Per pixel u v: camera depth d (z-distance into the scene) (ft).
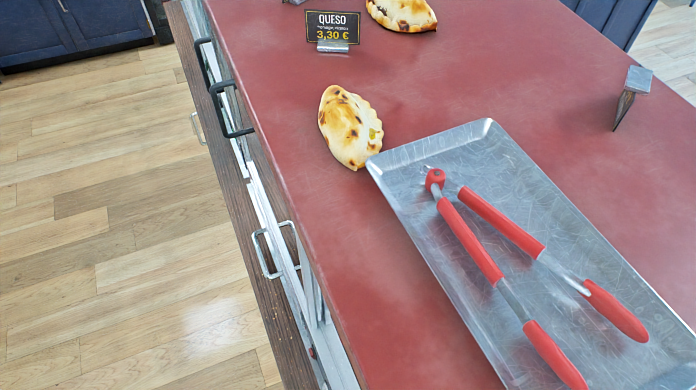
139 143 8.092
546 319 1.305
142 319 6.125
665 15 11.043
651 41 10.360
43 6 8.273
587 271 1.402
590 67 2.038
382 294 1.346
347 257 1.420
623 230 1.504
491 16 2.275
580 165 1.676
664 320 1.280
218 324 6.106
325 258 1.416
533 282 1.375
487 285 1.366
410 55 2.064
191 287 6.425
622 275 1.366
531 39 2.161
